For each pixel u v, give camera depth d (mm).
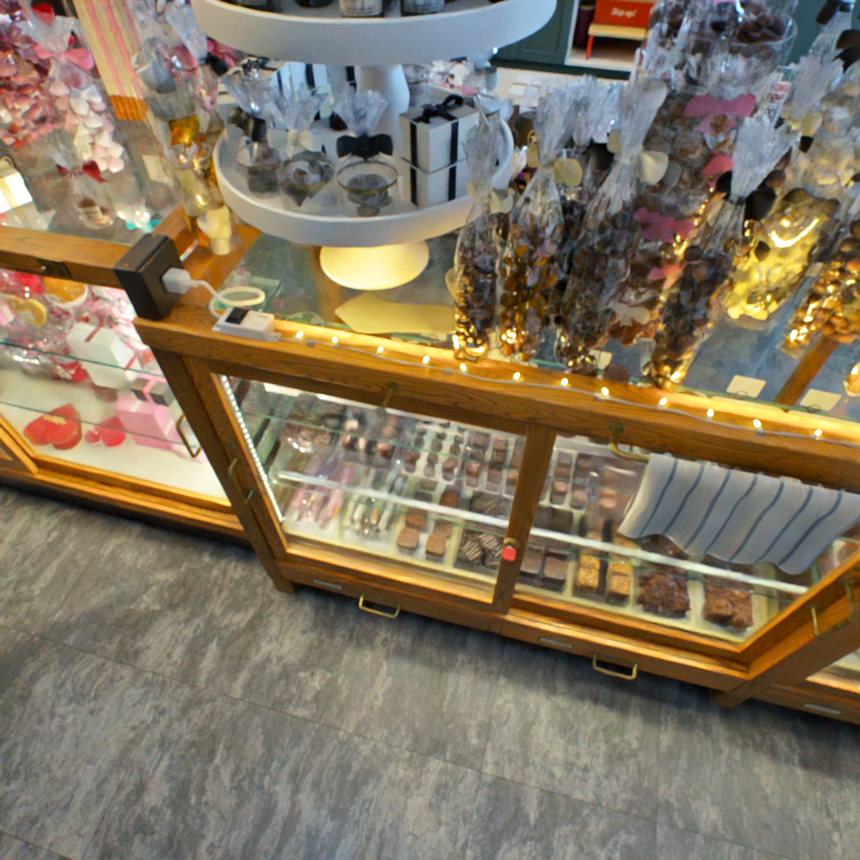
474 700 1459
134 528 1763
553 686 1479
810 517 711
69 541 1735
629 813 1306
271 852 1263
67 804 1316
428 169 670
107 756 1379
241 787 1340
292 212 683
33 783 1342
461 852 1263
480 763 1371
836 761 1366
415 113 658
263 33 535
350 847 1269
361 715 1438
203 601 1620
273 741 1401
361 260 897
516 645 1544
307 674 1499
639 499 766
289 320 1163
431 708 1448
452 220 712
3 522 1775
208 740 1402
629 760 1373
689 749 1387
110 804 1317
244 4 545
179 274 822
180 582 1655
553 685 1481
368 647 1542
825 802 1314
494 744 1397
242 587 1646
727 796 1325
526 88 2267
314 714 1439
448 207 696
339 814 1308
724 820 1296
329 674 1499
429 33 524
